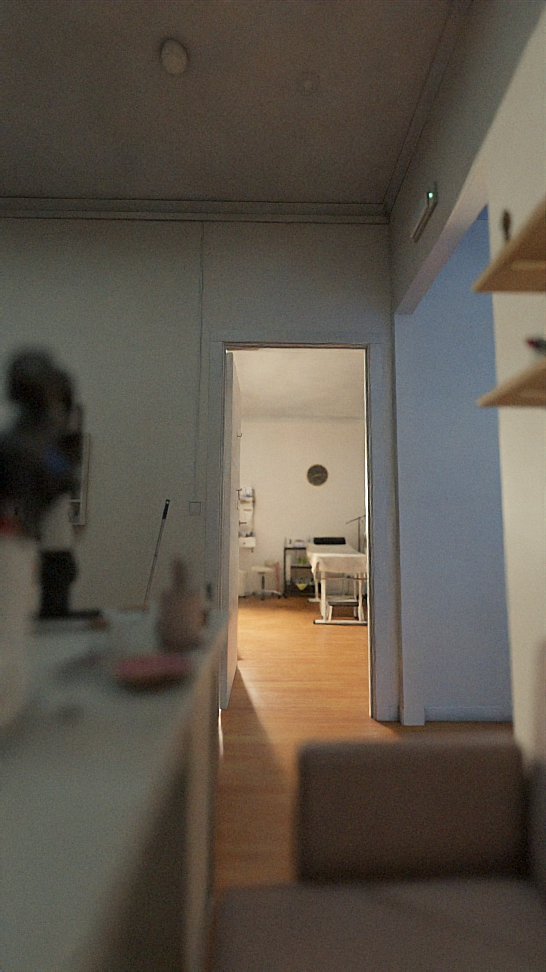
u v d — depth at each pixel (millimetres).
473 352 2426
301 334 2412
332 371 5009
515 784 672
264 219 2475
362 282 2462
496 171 1322
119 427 2352
